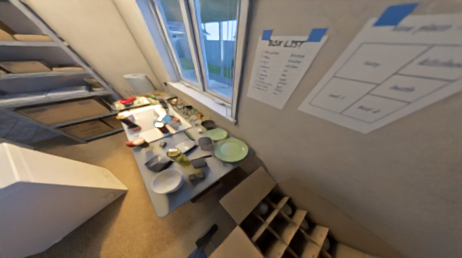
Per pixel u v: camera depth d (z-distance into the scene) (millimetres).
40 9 972
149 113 1207
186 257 825
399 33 192
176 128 985
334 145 393
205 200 1126
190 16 643
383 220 431
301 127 445
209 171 714
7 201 550
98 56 1348
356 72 254
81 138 1594
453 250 326
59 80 1303
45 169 721
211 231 831
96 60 1361
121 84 1667
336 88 296
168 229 943
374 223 470
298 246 588
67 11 1047
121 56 1462
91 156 1478
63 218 802
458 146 217
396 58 208
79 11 1081
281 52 337
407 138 259
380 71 230
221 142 863
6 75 928
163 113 1222
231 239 474
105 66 1441
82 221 936
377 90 248
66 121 1369
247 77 489
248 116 659
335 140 380
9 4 892
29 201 613
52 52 1151
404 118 245
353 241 478
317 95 337
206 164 743
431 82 198
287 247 529
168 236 909
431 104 211
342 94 294
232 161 726
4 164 603
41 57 1134
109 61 1430
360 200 452
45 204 676
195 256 714
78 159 1435
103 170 1233
